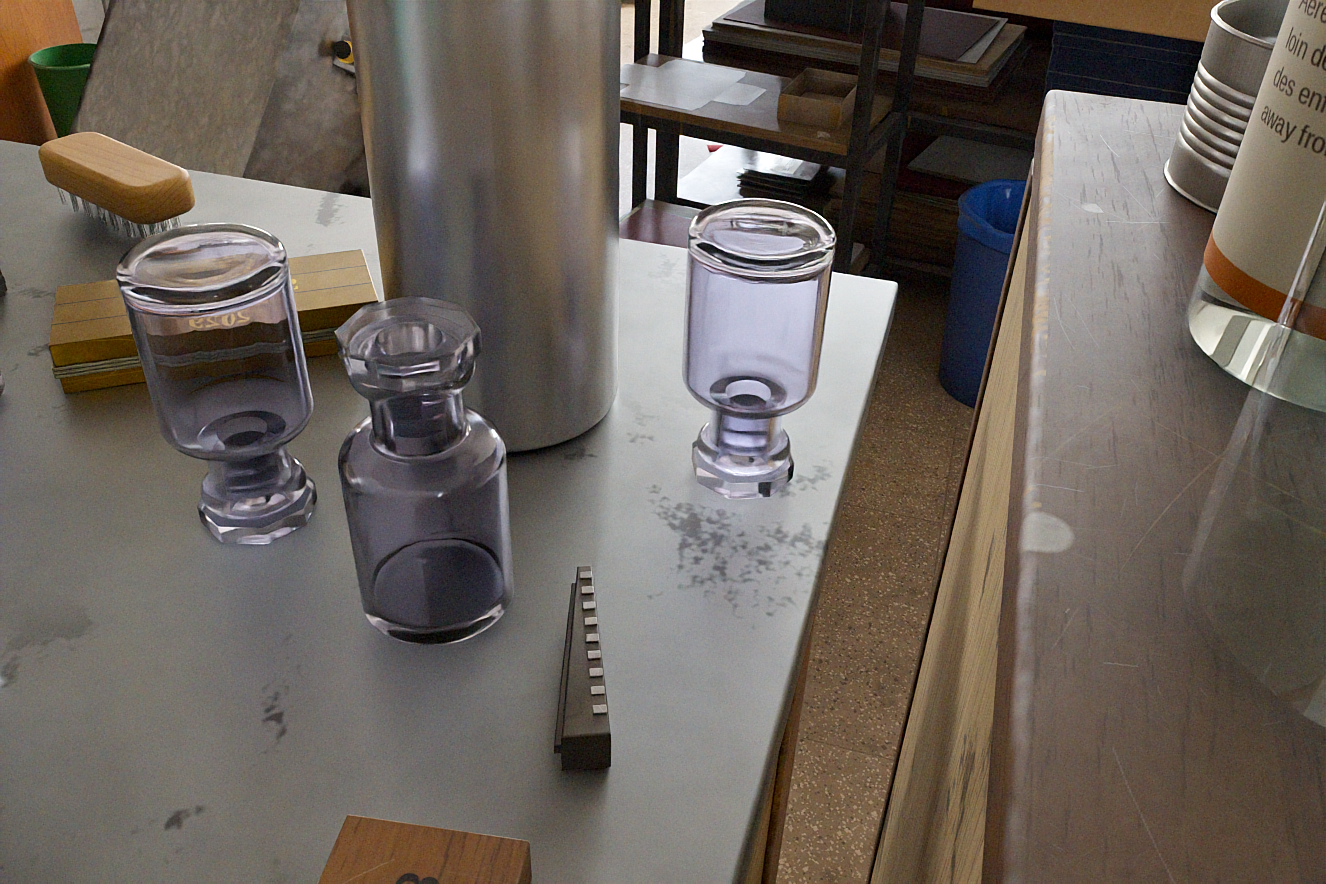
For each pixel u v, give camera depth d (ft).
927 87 7.328
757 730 1.104
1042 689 0.722
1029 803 0.652
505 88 1.169
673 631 1.208
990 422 1.583
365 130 1.275
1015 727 0.703
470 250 1.272
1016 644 0.765
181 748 1.064
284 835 0.992
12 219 1.954
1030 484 0.902
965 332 6.702
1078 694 0.720
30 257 1.844
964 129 7.049
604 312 1.415
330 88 6.012
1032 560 0.825
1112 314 1.128
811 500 1.398
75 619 1.193
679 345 1.687
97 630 1.182
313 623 1.200
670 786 1.047
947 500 6.180
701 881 0.969
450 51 1.143
